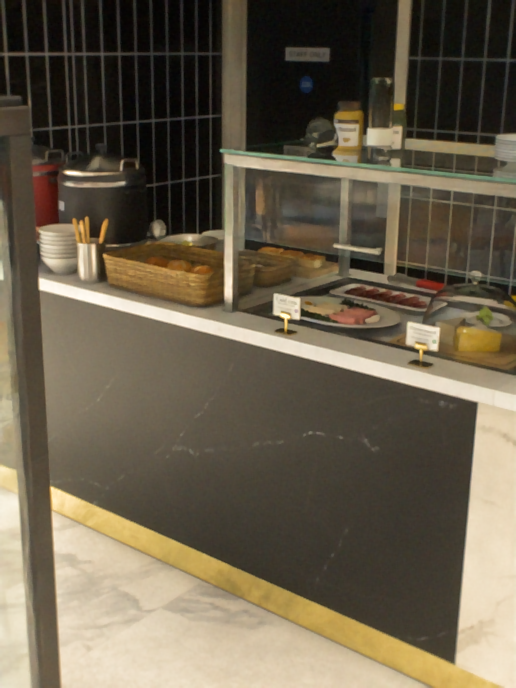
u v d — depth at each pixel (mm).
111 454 3273
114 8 4224
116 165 3439
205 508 3035
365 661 2728
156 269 3150
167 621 2903
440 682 2603
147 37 4409
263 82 4852
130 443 3196
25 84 3937
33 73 3957
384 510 2585
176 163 4722
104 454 3297
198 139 4812
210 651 2763
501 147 2447
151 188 4621
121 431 3211
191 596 3034
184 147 4744
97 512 3403
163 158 4645
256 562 2944
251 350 2758
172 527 3157
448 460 2420
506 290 4157
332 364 2558
